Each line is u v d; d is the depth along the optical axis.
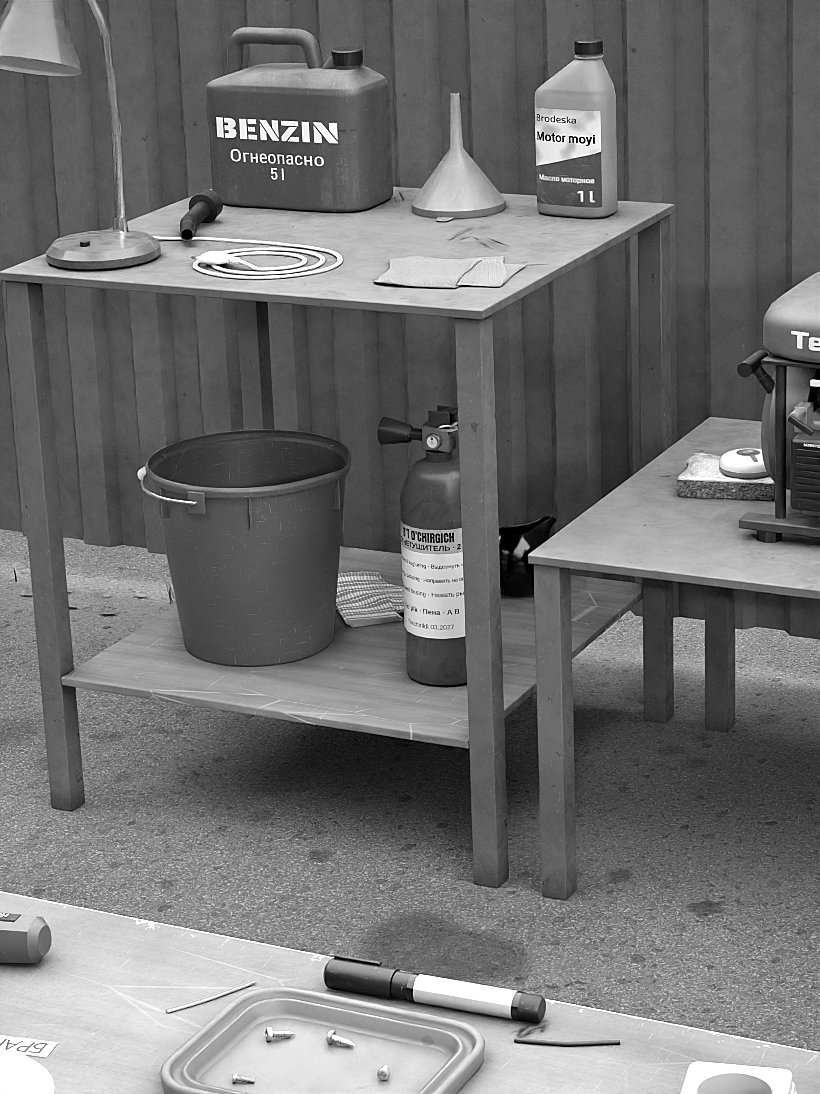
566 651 3.404
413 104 4.163
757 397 4.080
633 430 4.168
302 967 1.679
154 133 4.397
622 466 4.215
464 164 3.798
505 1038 1.587
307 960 1.688
